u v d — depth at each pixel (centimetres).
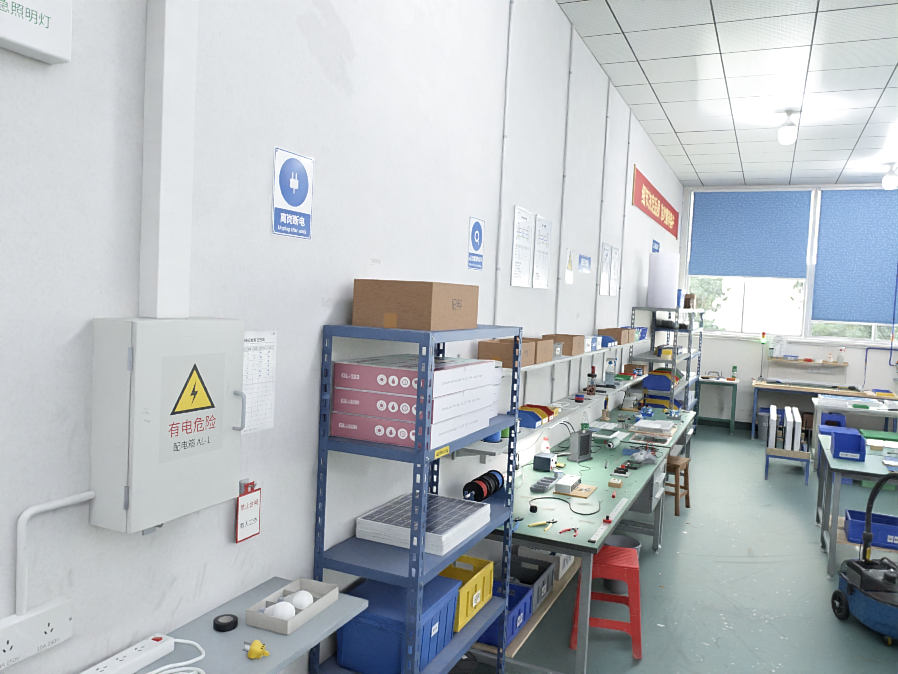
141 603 172.2
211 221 185.3
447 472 336.9
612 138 618.7
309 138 221.5
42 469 146.1
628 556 380.9
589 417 606.9
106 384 153.6
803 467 794.5
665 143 816.1
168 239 164.9
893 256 986.3
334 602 203.0
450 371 234.9
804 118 683.2
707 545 542.2
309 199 223.2
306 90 218.6
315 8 220.0
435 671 243.6
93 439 155.7
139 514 153.4
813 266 1039.9
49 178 143.4
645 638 385.7
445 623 257.5
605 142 590.4
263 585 212.2
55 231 145.3
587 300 572.8
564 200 484.3
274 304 211.1
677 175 1010.8
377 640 235.9
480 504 283.3
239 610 195.1
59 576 151.3
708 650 375.6
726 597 446.0
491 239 369.7
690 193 1107.1
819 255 1023.9
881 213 990.9
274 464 216.0
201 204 181.7
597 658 361.4
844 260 1011.0
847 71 545.9
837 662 369.5
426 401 219.0
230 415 177.7
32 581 145.7
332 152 233.4
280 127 208.4
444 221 315.8
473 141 339.7
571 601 428.7
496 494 365.3
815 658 372.6
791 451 751.2
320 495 238.5
